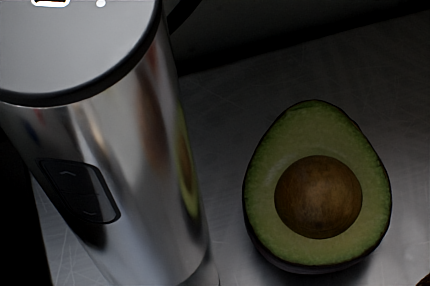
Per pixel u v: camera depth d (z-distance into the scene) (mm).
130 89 180
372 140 429
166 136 214
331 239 372
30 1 178
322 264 368
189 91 449
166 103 203
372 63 449
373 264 400
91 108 176
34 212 425
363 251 368
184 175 246
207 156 431
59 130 182
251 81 449
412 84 442
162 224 255
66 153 193
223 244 410
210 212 418
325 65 450
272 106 441
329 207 362
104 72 169
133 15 174
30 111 174
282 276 401
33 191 429
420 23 458
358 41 456
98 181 211
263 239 374
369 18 482
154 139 207
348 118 398
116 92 176
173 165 231
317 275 400
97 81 168
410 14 462
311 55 454
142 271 288
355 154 390
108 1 176
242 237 411
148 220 246
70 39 173
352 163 388
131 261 276
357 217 376
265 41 473
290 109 402
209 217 417
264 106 442
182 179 245
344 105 439
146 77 183
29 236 617
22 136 190
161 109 201
